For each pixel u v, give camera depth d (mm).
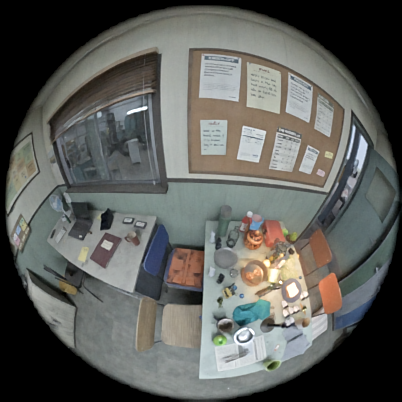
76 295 717
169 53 296
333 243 1160
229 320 445
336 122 385
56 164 669
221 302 559
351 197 864
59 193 918
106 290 991
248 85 423
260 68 331
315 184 774
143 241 878
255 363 186
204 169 780
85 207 866
